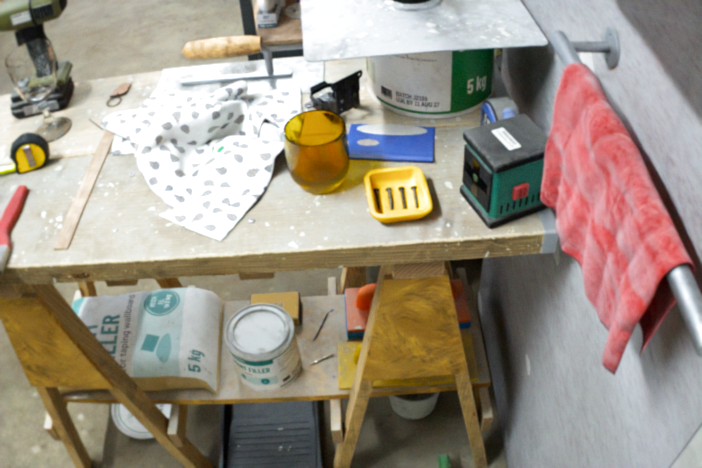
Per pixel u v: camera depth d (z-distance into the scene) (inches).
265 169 34.57
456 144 36.24
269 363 45.37
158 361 46.48
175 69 43.51
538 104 37.53
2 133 39.75
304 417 56.45
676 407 20.82
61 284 68.72
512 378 49.37
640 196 18.22
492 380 57.96
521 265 44.89
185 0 119.38
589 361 30.94
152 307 49.70
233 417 56.60
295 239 31.52
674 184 20.83
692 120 19.01
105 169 36.10
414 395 57.85
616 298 20.41
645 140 23.00
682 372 20.48
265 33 93.99
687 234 20.05
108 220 33.01
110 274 31.54
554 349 37.34
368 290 50.12
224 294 67.21
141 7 119.06
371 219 32.29
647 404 23.55
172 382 46.56
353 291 53.07
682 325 20.57
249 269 31.76
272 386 47.32
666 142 21.18
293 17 96.82
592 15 26.96
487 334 59.59
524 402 45.45
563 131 24.43
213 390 47.22
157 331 48.28
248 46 39.80
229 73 42.60
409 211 31.44
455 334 38.23
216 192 33.96
